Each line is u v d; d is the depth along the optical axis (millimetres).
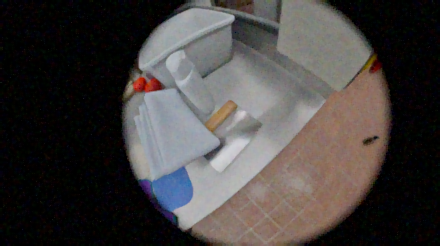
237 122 272
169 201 196
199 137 201
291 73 356
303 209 830
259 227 773
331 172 958
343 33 65
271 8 2068
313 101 309
